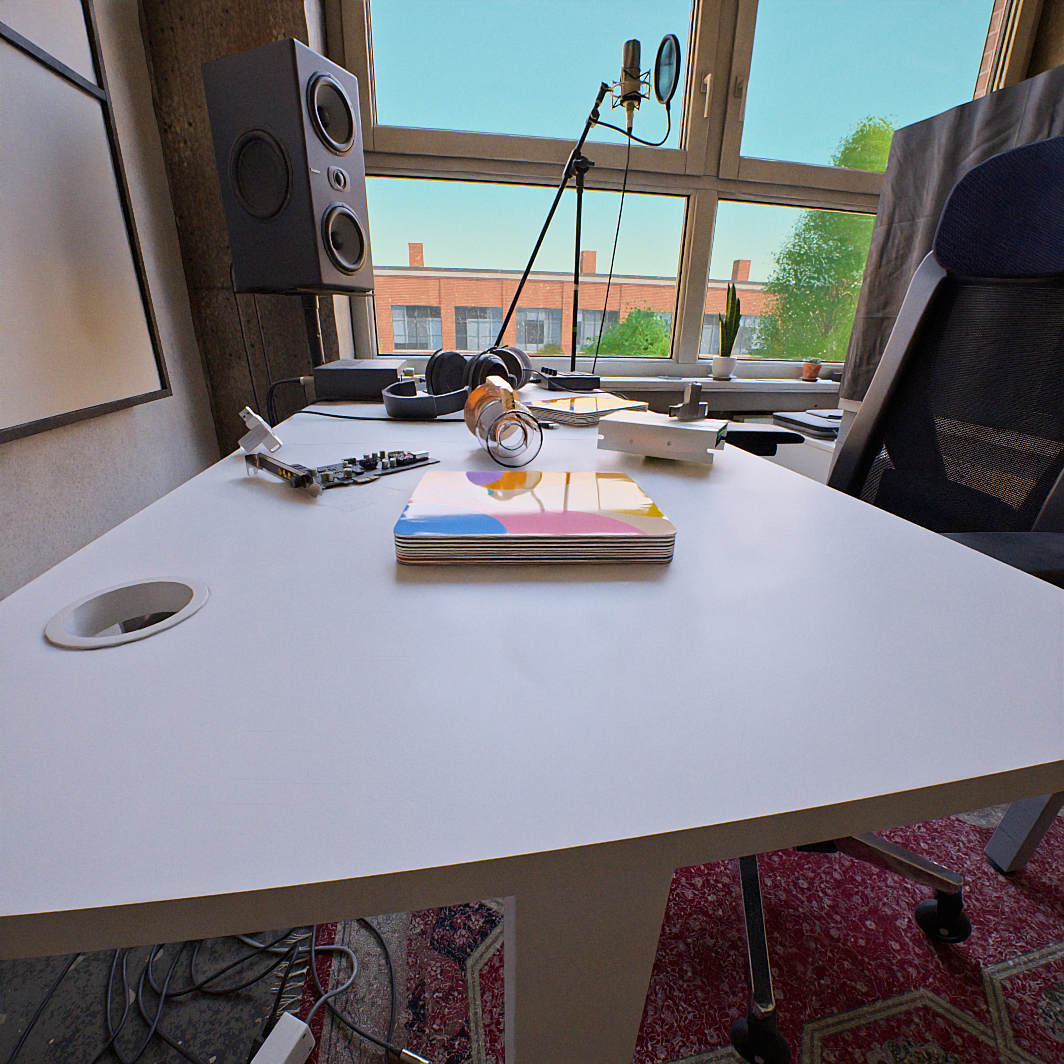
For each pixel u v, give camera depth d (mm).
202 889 126
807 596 278
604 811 152
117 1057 657
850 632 245
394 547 329
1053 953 789
